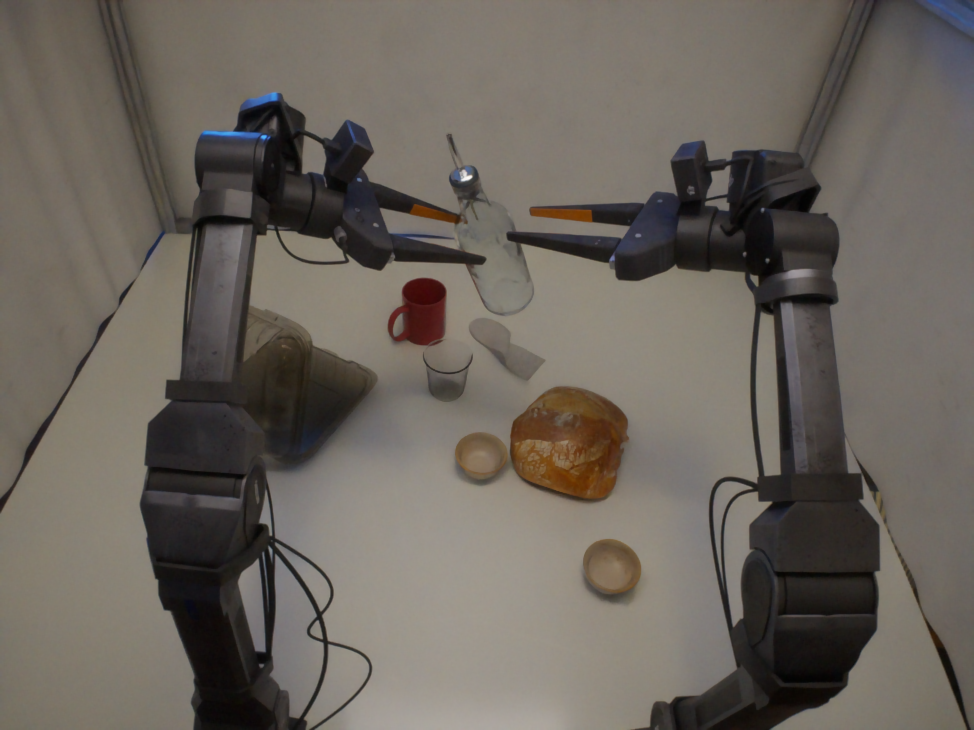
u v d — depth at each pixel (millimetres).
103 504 924
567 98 1223
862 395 1069
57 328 1045
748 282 526
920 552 903
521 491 992
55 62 967
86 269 1124
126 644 783
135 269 1288
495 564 903
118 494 938
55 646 771
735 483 1024
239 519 482
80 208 1079
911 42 961
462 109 1245
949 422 868
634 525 960
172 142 1295
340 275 1338
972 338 832
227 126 1276
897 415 979
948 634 831
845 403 1122
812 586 434
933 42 899
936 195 905
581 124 1260
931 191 917
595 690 786
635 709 771
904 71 980
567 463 947
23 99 902
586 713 766
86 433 1012
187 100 1233
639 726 757
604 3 1099
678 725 598
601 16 1115
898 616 869
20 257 934
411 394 1118
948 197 878
